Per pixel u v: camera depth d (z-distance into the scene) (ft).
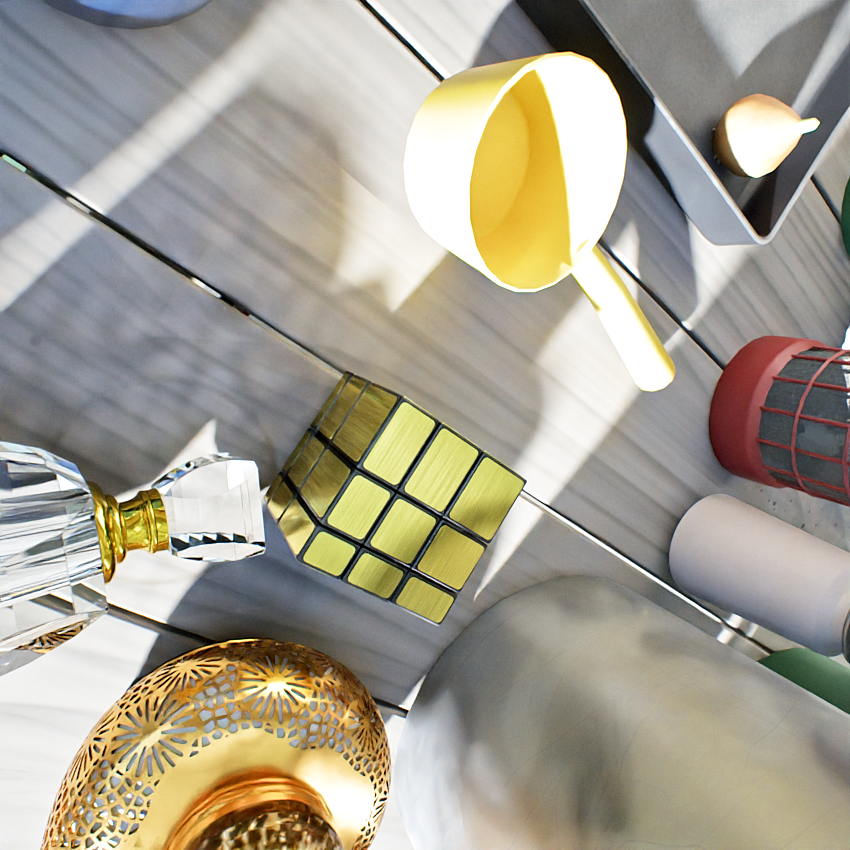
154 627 0.720
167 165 0.627
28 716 0.675
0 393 0.603
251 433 0.719
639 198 0.893
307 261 0.708
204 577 0.730
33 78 0.565
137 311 0.642
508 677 0.786
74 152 0.590
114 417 0.653
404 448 0.593
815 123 0.795
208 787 0.607
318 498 0.603
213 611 0.744
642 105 0.772
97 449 0.652
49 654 0.671
